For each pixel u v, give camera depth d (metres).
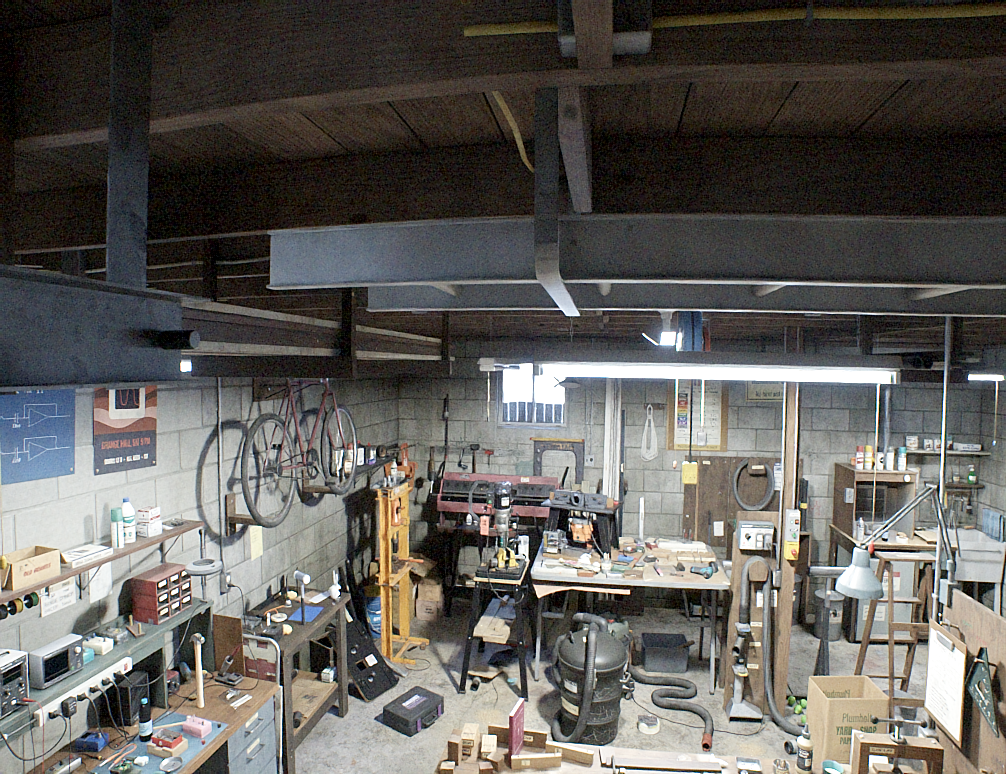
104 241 1.457
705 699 4.457
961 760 1.913
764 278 0.724
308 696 3.947
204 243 2.038
